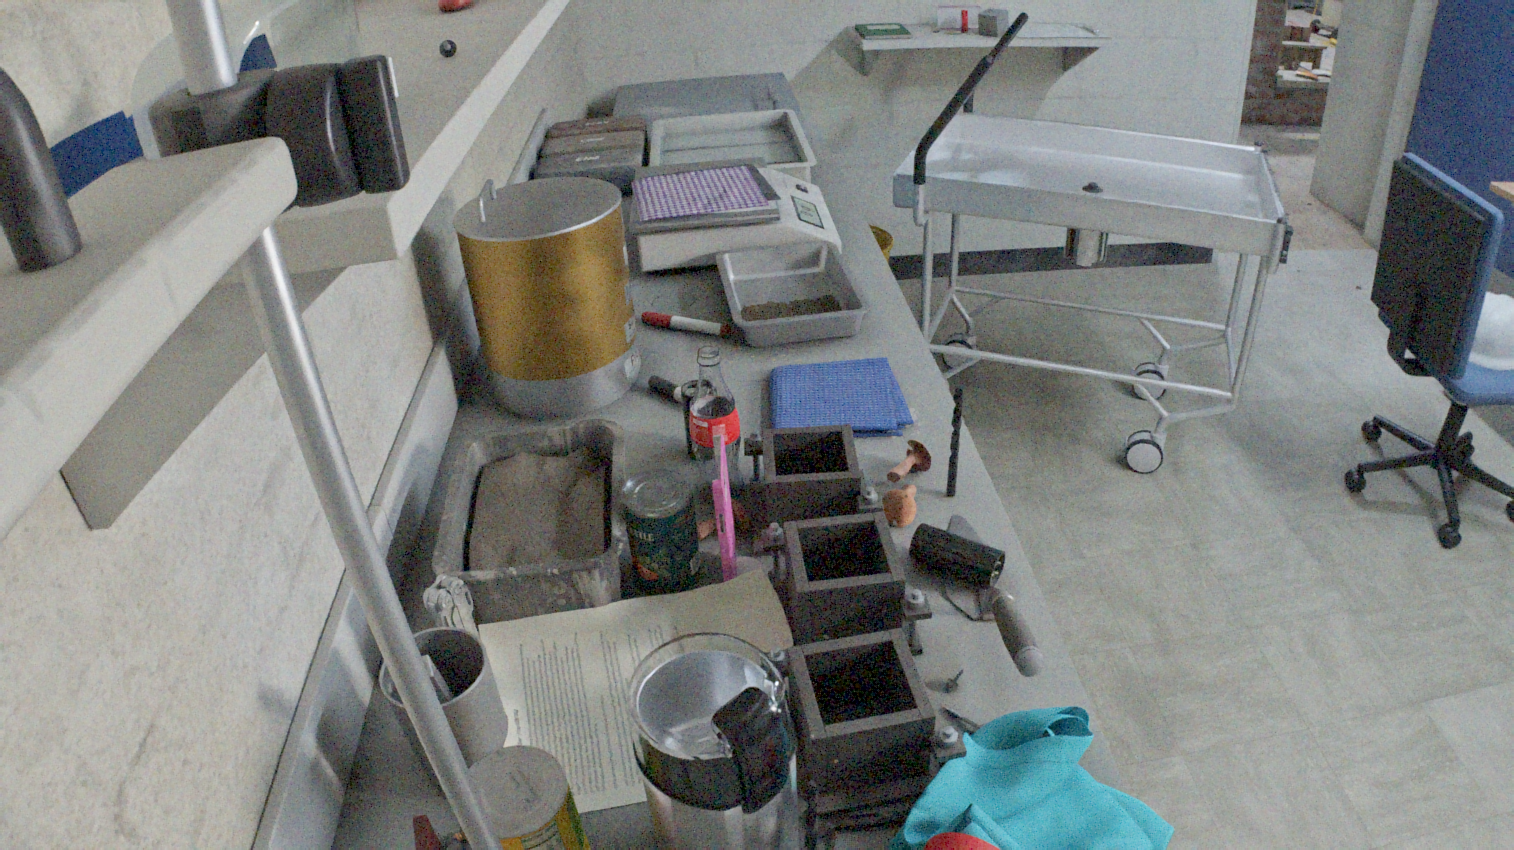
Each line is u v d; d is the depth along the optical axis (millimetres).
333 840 678
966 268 3529
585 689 807
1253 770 1682
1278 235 1915
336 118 195
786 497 920
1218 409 2317
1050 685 783
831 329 1286
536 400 1153
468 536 907
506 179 1677
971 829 613
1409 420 2625
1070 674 791
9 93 119
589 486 925
